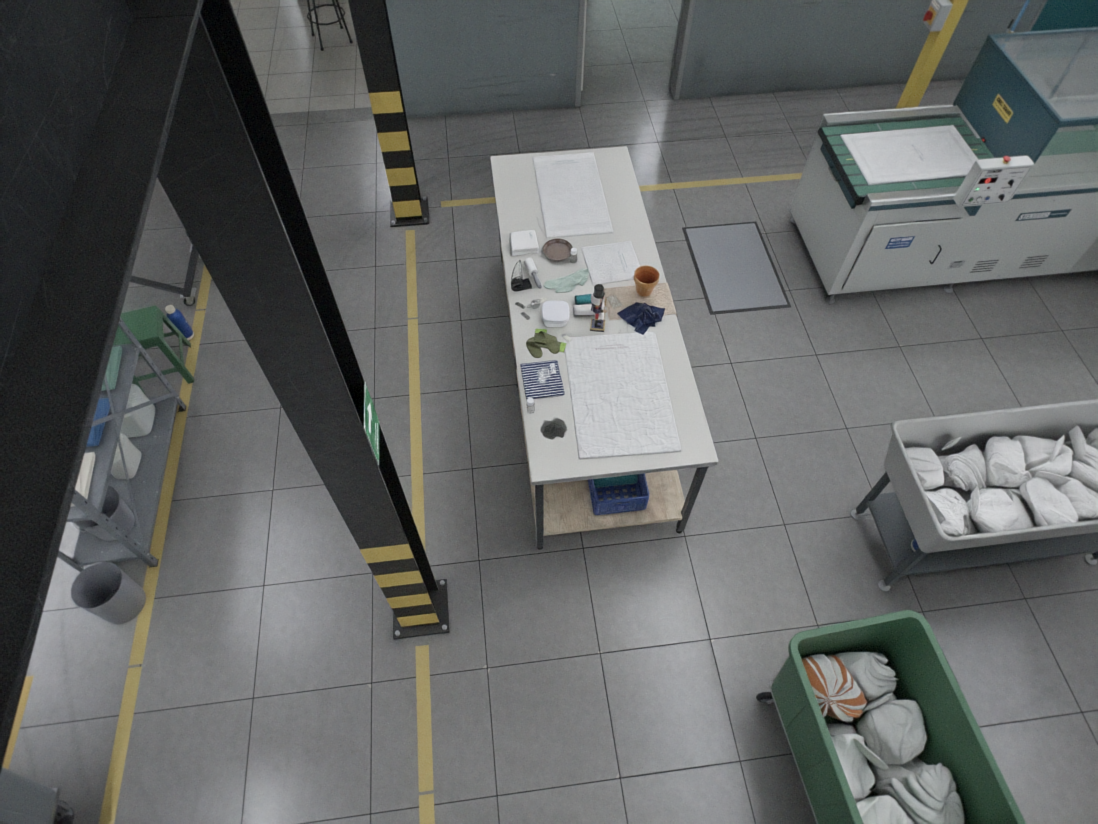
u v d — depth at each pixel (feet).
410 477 14.508
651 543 13.774
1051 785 11.556
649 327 12.878
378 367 16.012
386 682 12.334
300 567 13.448
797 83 21.668
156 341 14.640
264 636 12.743
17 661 1.999
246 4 24.328
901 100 17.176
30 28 2.885
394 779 11.520
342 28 23.540
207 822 11.170
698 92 21.494
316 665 12.478
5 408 2.457
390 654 12.592
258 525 13.905
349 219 18.615
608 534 13.867
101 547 13.144
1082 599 13.244
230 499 14.204
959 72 22.066
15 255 2.649
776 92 21.872
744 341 16.512
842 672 10.564
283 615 12.951
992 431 12.343
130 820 11.177
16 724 11.898
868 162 15.428
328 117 20.959
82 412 2.451
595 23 23.868
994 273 17.008
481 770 11.602
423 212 18.705
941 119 16.307
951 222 15.303
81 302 2.722
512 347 16.357
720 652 12.661
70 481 2.313
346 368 7.552
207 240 5.165
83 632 12.754
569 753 11.750
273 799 11.350
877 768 10.607
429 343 16.398
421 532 13.854
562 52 19.926
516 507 14.164
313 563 13.494
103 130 3.291
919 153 15.611
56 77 3.035
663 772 11.615
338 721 11.986
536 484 11.236
